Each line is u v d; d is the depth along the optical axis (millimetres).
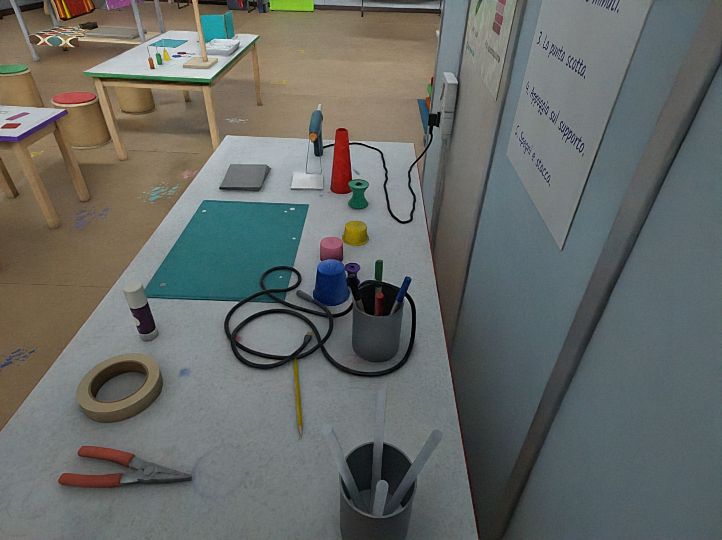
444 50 1575
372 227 1129
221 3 8967
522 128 720
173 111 3940
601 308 461
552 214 589
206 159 3168
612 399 438
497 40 894
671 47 377
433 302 905
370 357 769
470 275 1037
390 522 482
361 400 712
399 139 3581
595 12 504
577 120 532
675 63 371
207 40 3496
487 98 956
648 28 410
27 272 2104
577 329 500
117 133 3008
